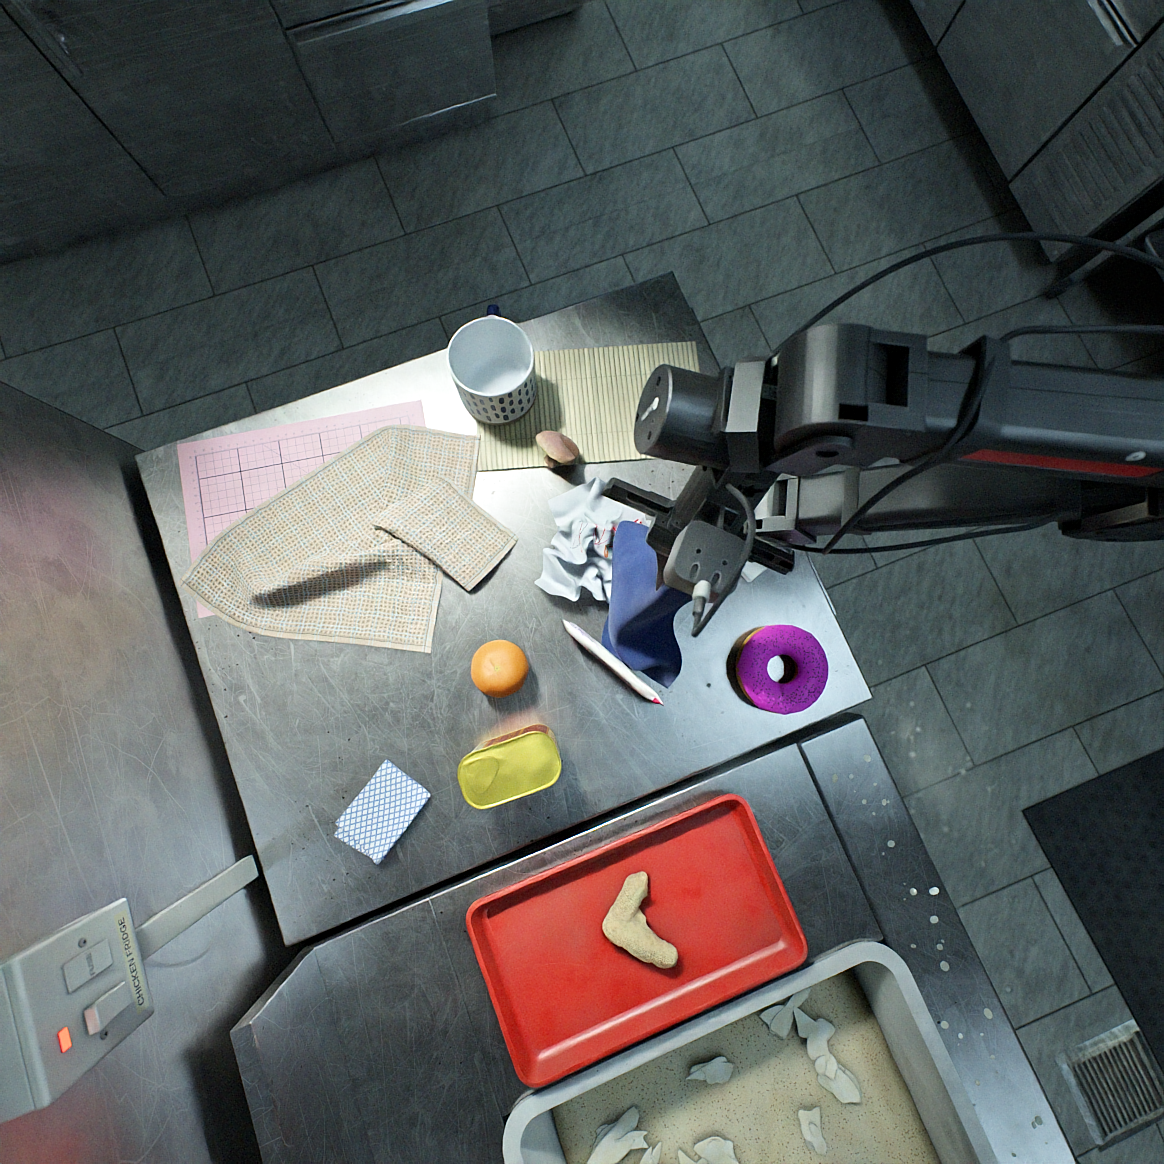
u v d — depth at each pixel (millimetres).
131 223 1694
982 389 305
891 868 635
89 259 1692
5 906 382
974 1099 603
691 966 612
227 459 684
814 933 623
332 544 668
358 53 1416
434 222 1740
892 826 642
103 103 1329
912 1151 689
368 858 623
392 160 1768
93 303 1671
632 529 634
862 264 1757
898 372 319
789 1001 704
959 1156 632
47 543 526
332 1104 549
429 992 604
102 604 560
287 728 641
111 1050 379
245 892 598
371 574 656
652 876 625
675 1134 685
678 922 619
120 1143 396
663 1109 689
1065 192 1545
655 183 1780
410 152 1774
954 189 1801
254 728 640
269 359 1660
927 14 1714
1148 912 1485
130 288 1682
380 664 654
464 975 608
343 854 623
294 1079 513
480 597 669
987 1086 605
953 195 1798
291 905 614
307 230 1725
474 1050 597
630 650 630
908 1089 698
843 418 322
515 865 625
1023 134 1587
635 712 653
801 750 653
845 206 1784
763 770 647
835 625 674
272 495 678
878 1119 696
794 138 1816
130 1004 401
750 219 1769
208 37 1285
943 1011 615
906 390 309
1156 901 1490
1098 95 1411
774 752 651
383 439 685
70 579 534
